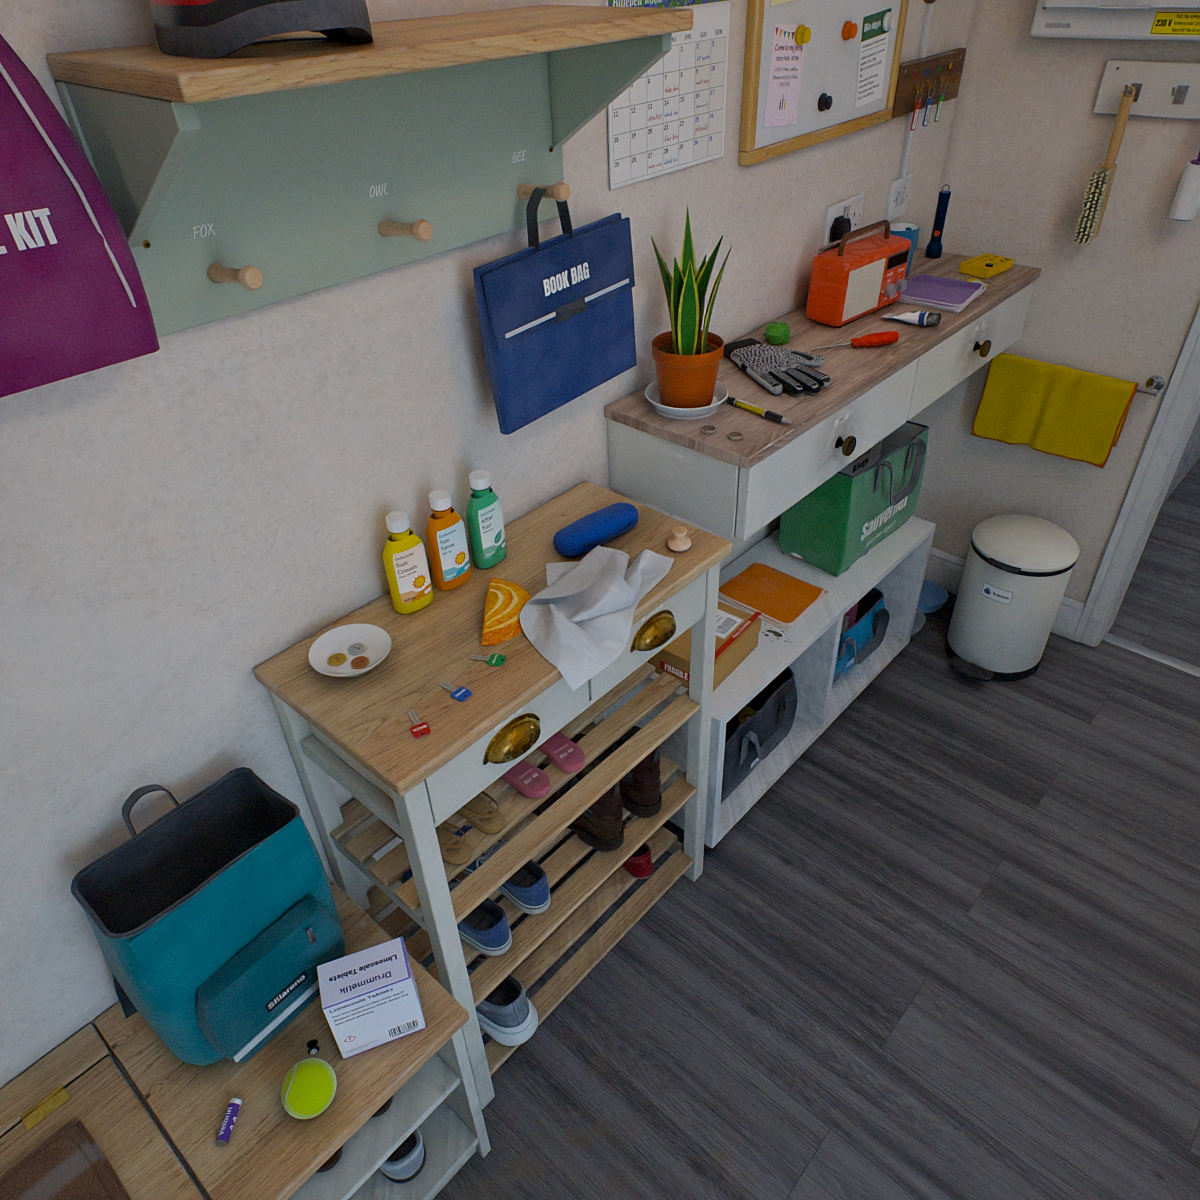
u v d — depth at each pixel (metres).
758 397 1.554
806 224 1.807
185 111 0.696
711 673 1.570
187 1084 1.159
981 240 2.191
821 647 2.058
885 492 2.040
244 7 0.702
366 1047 1.178
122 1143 1.106
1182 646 2.478
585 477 1.585
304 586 1.215
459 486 1.361
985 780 2.115
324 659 1.190
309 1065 1.109
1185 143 1.846
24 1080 1.171
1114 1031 1.638
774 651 1.867
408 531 1.219
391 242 1.091
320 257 1.029
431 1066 1.352
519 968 1.685
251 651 1.191
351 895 1.492
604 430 1.574
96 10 0.803
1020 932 1.799
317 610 1.248
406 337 1.182
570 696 1.255
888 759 2.175
